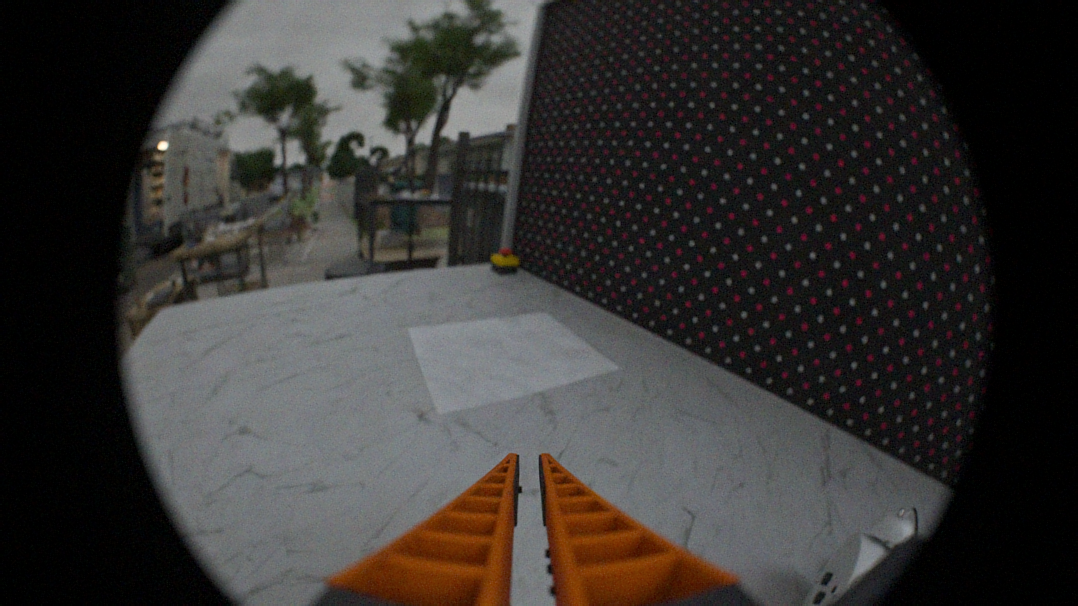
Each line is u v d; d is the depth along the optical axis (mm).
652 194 678
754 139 469
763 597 151
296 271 2769
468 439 351
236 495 152
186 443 154
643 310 746
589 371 542
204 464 152
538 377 504
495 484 92
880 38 171
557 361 561
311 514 187
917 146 205
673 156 617
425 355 509
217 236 1049
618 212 761
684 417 439
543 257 1011
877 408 326
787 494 276
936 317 228
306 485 215
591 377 525
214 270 1955
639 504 285
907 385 276
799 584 149
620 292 793
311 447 263
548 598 177
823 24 257
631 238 744
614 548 54
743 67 434
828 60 289
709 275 602
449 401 411
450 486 279
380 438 315
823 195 389
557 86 846
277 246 3692
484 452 336
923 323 252
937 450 190
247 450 211
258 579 91
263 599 77
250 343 395
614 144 732
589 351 612
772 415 445
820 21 259
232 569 80
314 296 645
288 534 153
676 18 501
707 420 434
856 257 358
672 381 538
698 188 588
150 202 1949
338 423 314
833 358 408
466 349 552
